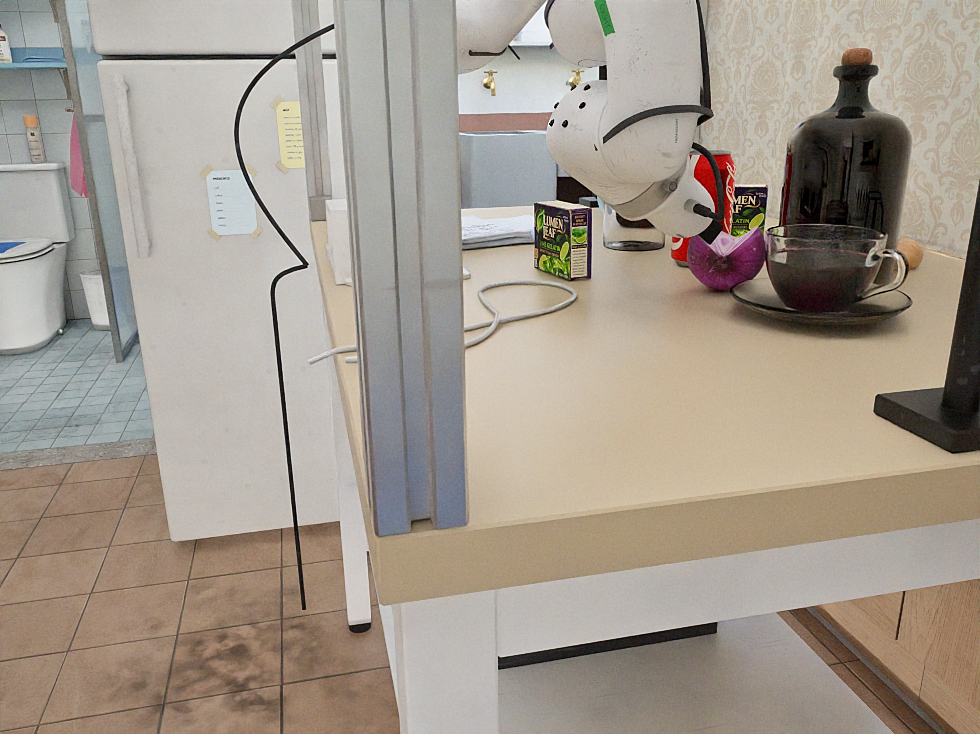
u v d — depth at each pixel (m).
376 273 0.299
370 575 1.771
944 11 0.902
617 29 0.569
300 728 1.335
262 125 1.619
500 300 0.741
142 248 1.579
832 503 0.380
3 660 1.518
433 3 0.275
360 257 0.296
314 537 1.933
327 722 1.347
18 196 3.657
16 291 3.353
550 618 0.376
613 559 0.362
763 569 0.396
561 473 0.388
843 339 0.599
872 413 0.456
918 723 1.321
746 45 1.282
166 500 1.807
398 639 0.386
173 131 1.585
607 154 0.608
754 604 0.401
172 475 1.791
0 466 2.360
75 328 3.878
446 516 0.336
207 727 1.341
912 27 0.942
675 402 0.478
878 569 0.413
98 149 3.290
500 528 0.344
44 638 1.578
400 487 0.327
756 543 0.377
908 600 1.249
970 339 0.412
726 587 0.394
